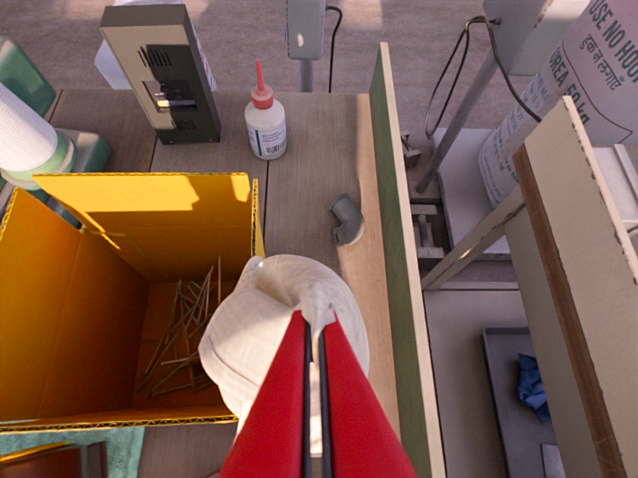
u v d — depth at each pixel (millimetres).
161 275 428
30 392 242
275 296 220
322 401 72
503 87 1837
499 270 1408
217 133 543
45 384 257
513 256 672
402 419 390
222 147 559
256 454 61
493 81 1853
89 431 387
